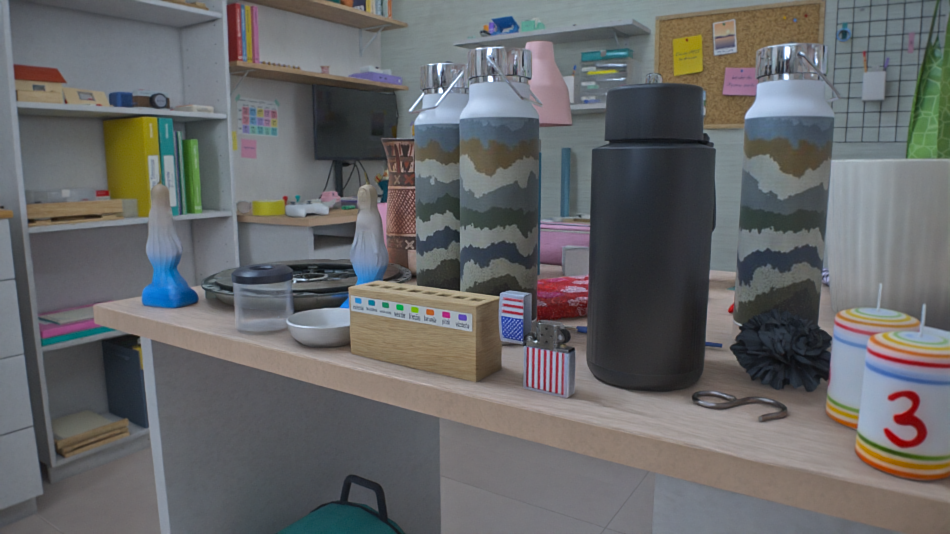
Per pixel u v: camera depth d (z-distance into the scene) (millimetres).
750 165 570
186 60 2271
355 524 871
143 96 1965
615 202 461
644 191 447
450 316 501
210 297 775
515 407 450
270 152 2692
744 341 497
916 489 323
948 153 619
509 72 566
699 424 413
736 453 370
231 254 2271
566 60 2677
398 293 534
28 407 1568
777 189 550
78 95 1889
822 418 419
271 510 975
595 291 488
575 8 2624
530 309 484
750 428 405
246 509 934
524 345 479
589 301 502
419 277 700
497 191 574
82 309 1978
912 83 2023
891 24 2031
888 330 380
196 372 845
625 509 1689
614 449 412
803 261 553
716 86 2356
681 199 446
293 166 2804
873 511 332
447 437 2152
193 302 778
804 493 350
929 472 329
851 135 2142
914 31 1999
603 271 477
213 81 2200
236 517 919
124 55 2109
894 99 2057
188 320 696
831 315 708
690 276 458
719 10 2308
